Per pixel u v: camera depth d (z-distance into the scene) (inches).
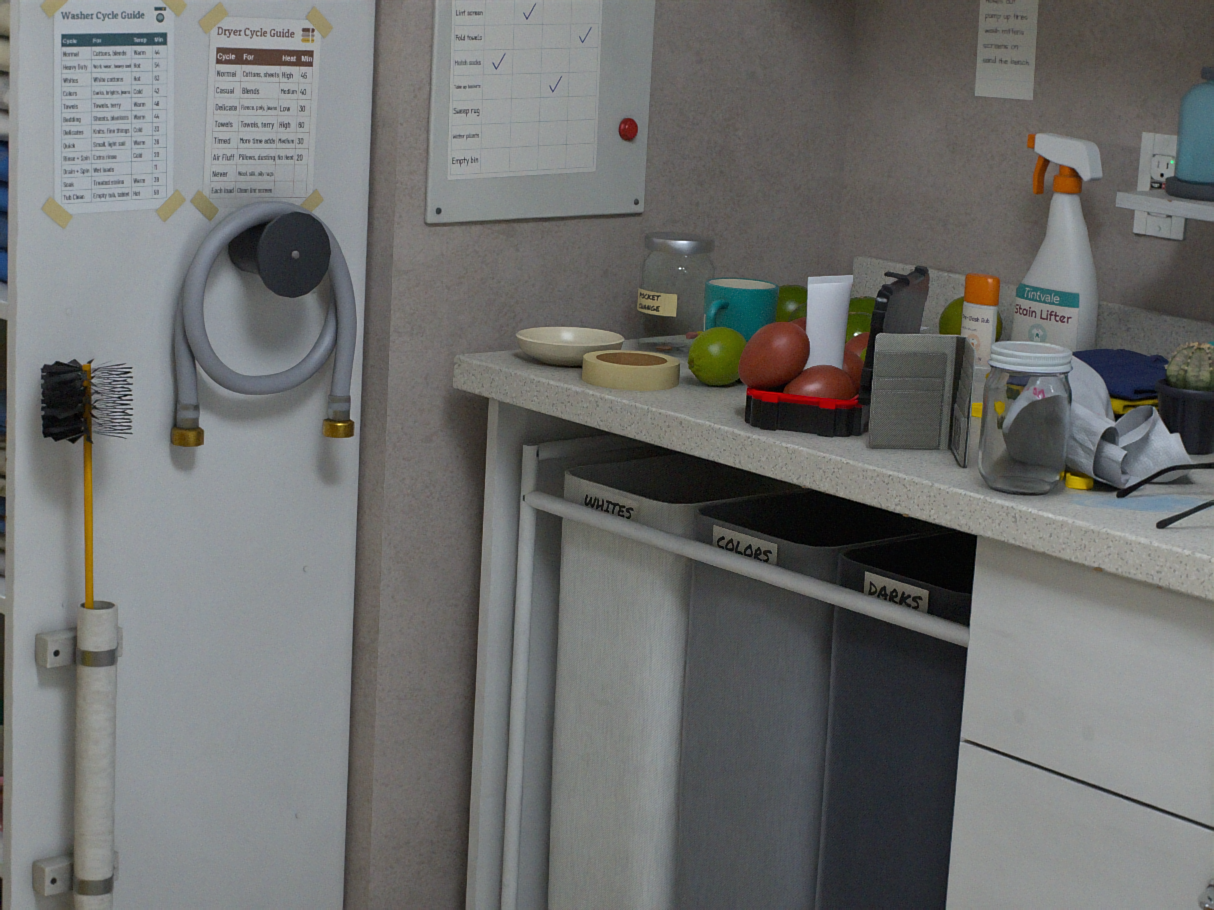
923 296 111.01
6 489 110.76
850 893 109.23
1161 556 90.89
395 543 121.60
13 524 110.60
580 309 126.10
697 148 128.96
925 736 105.14
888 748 106.68
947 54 129.82
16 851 113.59
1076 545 93.61
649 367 113.16
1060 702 96.16
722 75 129.11
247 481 117.65
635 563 116.94
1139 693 93.45
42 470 110.94
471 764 127.06
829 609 109.75
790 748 111.18
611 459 124.97
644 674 117.28
